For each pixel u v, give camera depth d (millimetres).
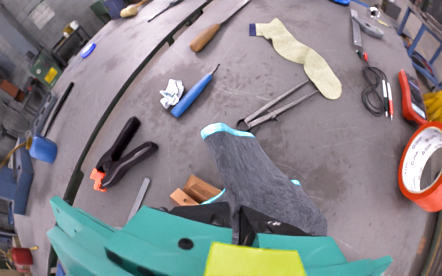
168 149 283
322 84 257
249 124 260
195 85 307
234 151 154
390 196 156
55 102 517
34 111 1874
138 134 312
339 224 173
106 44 578
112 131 335
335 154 215
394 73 230
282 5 409
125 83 399
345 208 179
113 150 280
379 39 280
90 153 1504
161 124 308
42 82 1594
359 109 229
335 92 251
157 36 462
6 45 855
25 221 313
